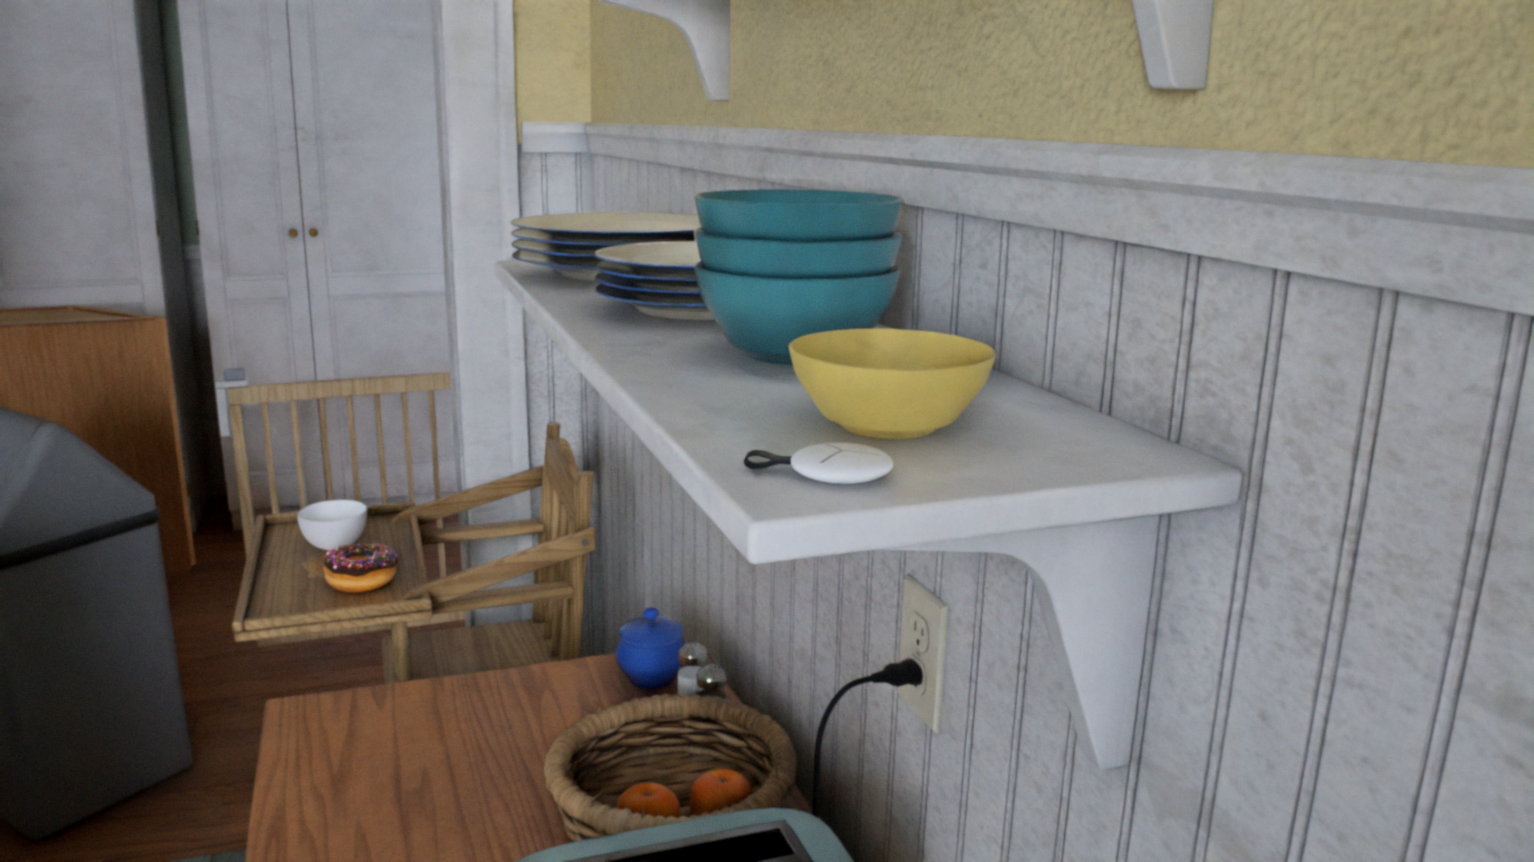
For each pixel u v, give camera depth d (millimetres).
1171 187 590
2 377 3034
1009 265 773
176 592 3430
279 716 1299
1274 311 547
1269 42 535
